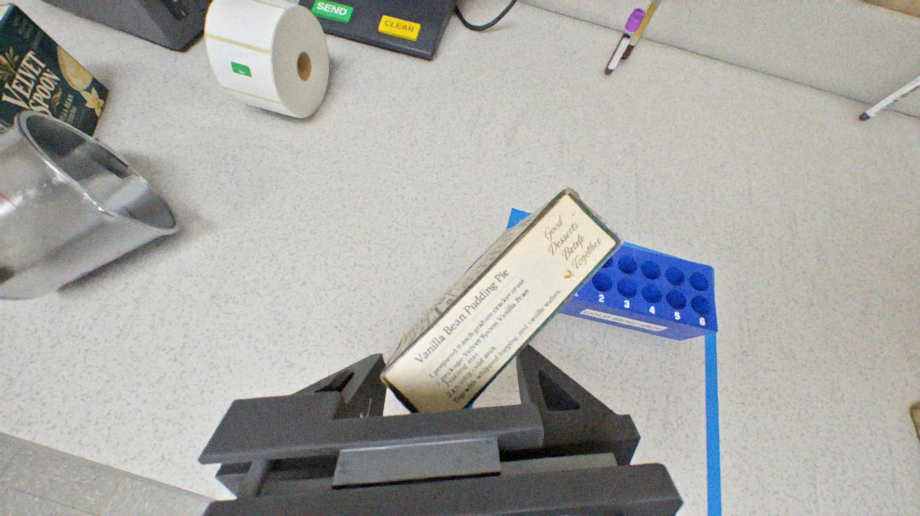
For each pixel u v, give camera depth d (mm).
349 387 110
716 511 267
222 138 356
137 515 912
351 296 304
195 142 351
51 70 306
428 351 124
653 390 300
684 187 397
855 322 350
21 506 894
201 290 293
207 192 330
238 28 289
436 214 347
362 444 82
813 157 441
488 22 480
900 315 359
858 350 337
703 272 296
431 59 438
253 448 83
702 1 446
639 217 373
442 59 440
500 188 369
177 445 247
